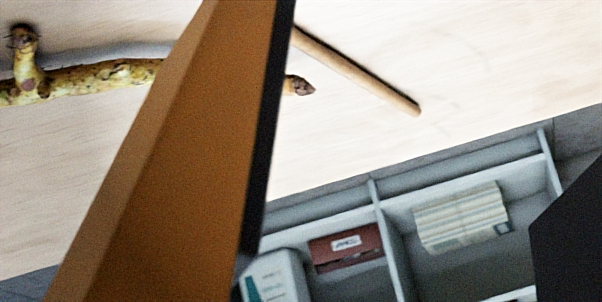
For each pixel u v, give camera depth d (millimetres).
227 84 63
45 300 66
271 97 67
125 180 60
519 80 368
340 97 333
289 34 73
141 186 53
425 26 300
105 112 291
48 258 403
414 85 342
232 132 60
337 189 3231
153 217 52
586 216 95
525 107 399
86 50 254
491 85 364
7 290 3216
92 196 352
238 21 69
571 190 99
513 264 3572
